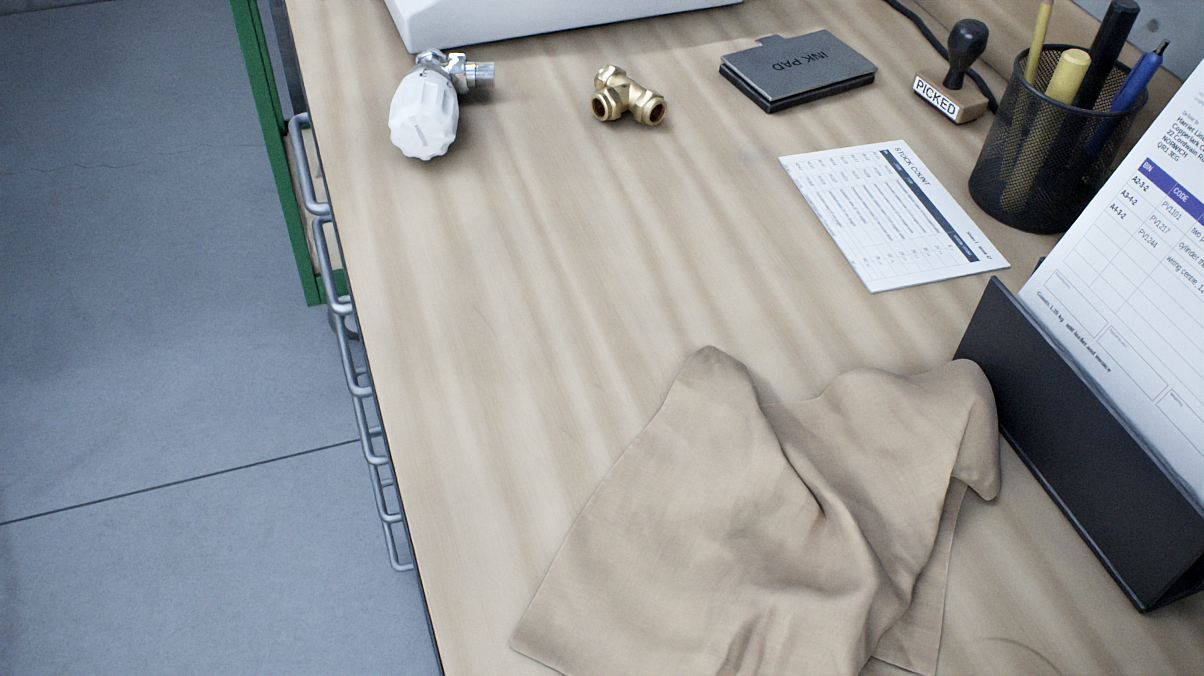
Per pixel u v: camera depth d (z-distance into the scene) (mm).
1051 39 724
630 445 505
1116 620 445
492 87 746
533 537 466
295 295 1849
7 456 1561
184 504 1511
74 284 1849
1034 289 504
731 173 678
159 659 1331
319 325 1795
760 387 539
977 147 713
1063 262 488
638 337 563
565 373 541
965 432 480
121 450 1579
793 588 423
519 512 476
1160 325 441
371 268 596
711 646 408
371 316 567
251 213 2017
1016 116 644
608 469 496
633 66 775
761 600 417
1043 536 476
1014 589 455
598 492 484
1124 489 440
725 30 822
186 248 1933
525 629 431
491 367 542
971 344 528
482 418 517
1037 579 459
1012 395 504
